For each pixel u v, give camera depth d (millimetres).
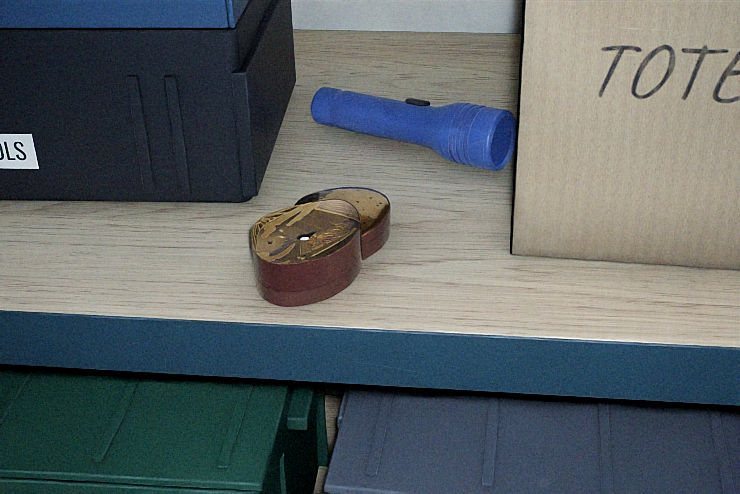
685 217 613
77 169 706
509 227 678
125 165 702
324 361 600
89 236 681
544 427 798
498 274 630
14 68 670
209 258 654
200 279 633
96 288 627
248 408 825
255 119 692
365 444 786
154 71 665
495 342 578
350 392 840
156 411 825
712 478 747
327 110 799
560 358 579
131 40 654
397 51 958
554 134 599
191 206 712
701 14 550
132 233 683
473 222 685
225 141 687
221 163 696
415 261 645
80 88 674
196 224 691
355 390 842
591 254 637
